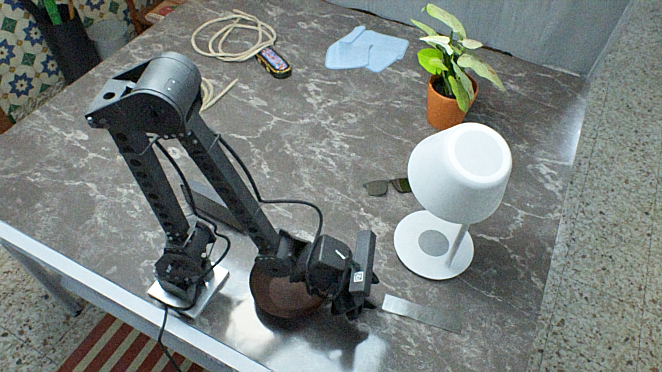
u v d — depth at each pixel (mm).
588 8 1419
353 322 987
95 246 1085
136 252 1078
